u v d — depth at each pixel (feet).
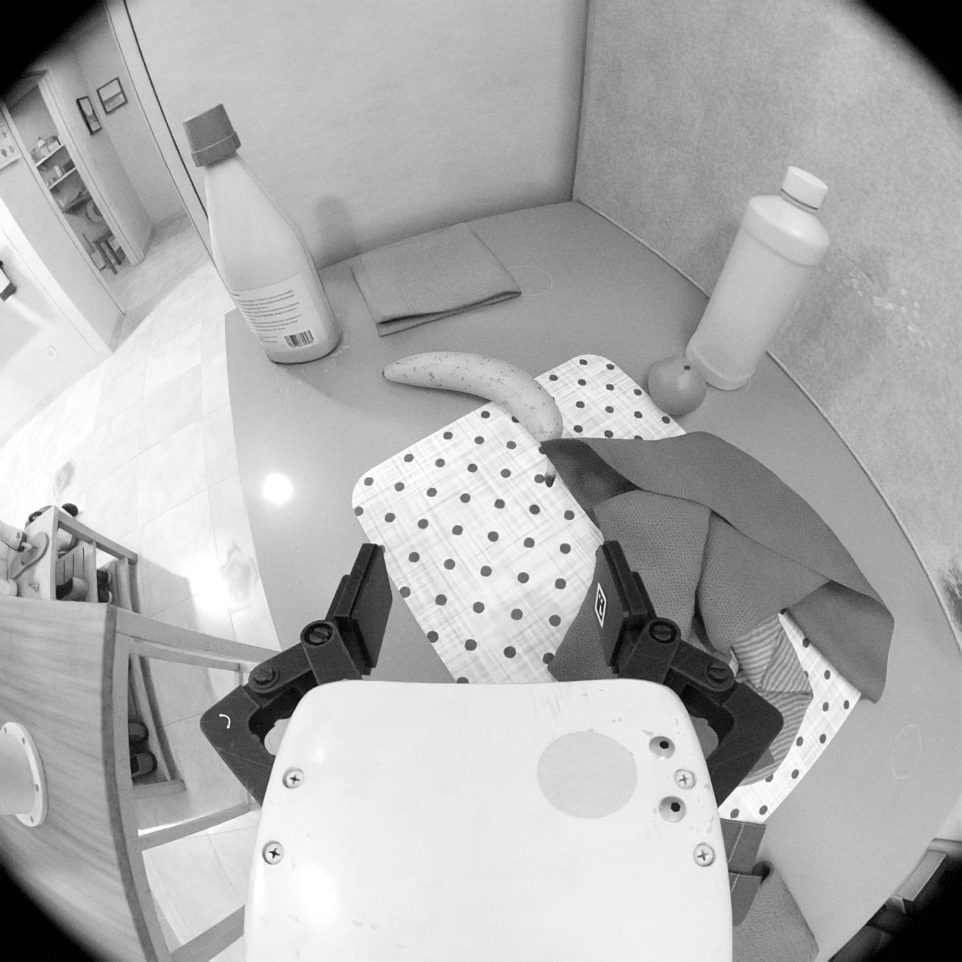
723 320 0.969
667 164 1.168
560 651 0.773
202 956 0.517
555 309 1.318
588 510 0.959
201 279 6.903
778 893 0.426
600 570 0.478
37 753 0.608
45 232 3.630
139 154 6.845
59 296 4.360
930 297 0.554
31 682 0.733
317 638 0.365
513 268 1.442
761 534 0.841
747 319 0.896
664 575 0.768
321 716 0.264
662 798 0.195
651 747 0.230
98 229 7.795
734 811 0.602
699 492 0.836
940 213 0.404
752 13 0.449
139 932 0.384
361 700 0.280
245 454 1.089
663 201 1.304
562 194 1.800
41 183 3.178
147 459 4.706
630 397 1.120
